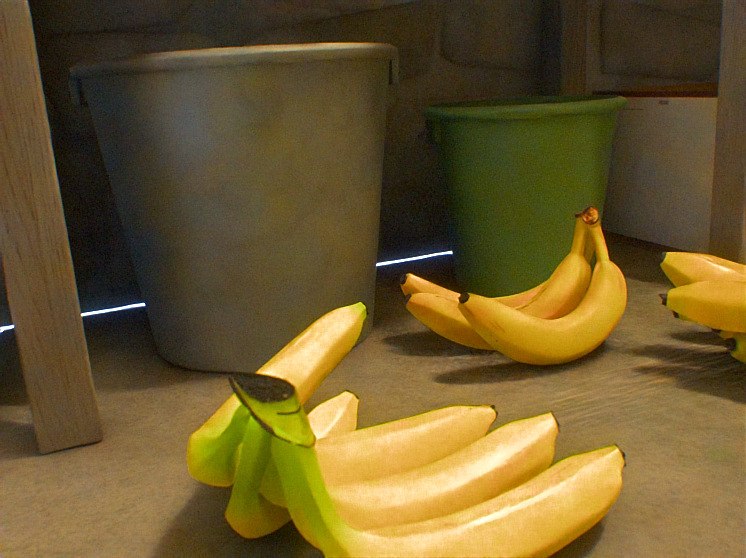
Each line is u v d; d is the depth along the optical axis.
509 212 0.726
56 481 0.458
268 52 0.513
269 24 0.826
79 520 0.414
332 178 0.578
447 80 0.932
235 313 0.589
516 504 0.340
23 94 0.439
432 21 0.899
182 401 0.566
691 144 0.834
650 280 0.800
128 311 0.810
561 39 0.921
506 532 0.330
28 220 0.456
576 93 0.947
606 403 0.517
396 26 0.880
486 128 0.702
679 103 0.841
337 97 0.559
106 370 0.639
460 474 0.374
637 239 0.943
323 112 0.554
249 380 0.330
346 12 0.859
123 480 0.455
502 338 0.552
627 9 1.010
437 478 0.370
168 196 0.561
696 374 0.554
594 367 0.580
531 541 0.332
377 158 0.627
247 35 0.819
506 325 0.551
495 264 0.754
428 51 0.906
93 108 0.583
